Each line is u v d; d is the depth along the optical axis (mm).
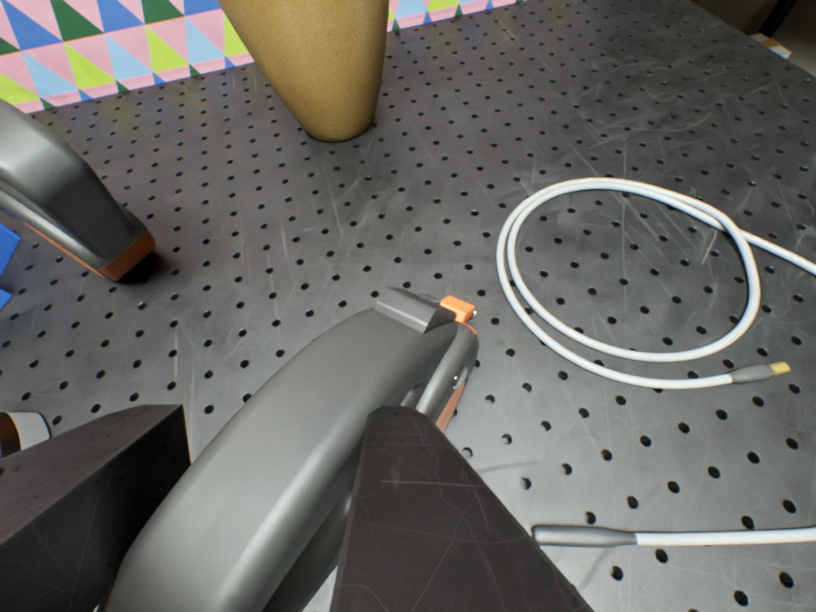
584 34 431
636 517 190
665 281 258
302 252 294
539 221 293
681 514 189
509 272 271
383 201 316
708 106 350
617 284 259
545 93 378
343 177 335
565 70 397
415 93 394
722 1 1304
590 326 245
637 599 173
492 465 206
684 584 175
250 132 379
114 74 422
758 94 354
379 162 342
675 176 308
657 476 198
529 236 286
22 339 270
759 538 177
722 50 395
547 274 269
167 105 415
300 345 252
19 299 289
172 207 330
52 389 248
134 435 78
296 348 251
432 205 310
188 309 274
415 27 467
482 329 249
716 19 428
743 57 386
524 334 245
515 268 265
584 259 272
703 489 194
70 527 61
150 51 414
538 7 472
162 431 84
